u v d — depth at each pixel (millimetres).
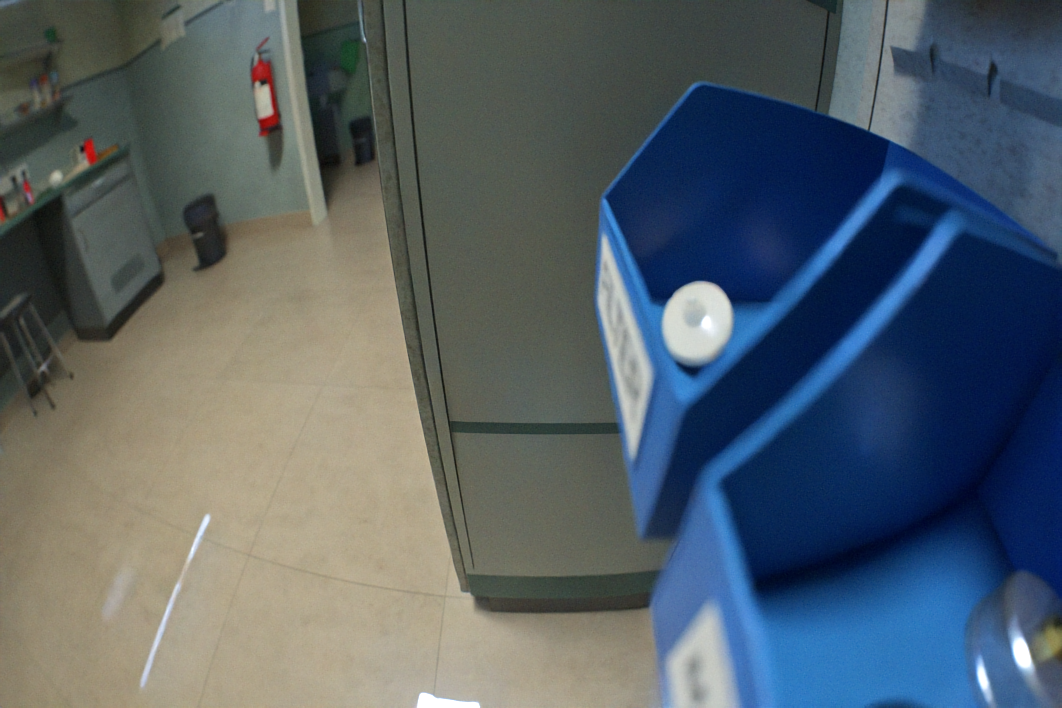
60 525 672
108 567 653
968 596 76
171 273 2117
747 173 204
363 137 3496
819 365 93
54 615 465
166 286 1970
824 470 82
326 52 3279
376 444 1112
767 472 81
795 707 81
